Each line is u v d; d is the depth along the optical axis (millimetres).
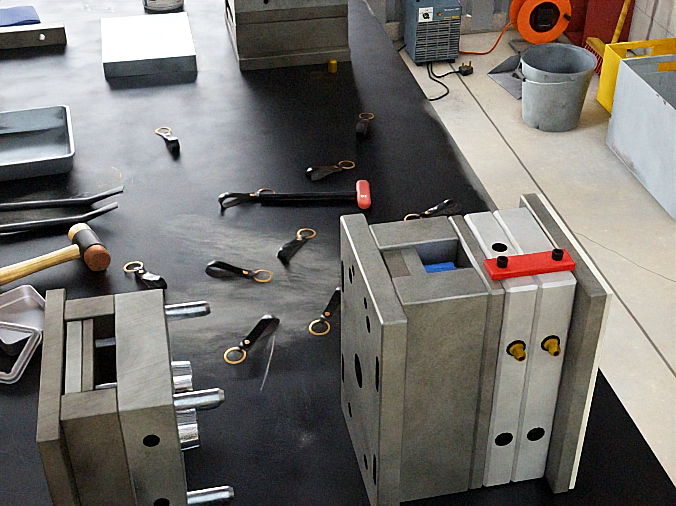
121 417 978
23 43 2182
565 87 3603
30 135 1849
